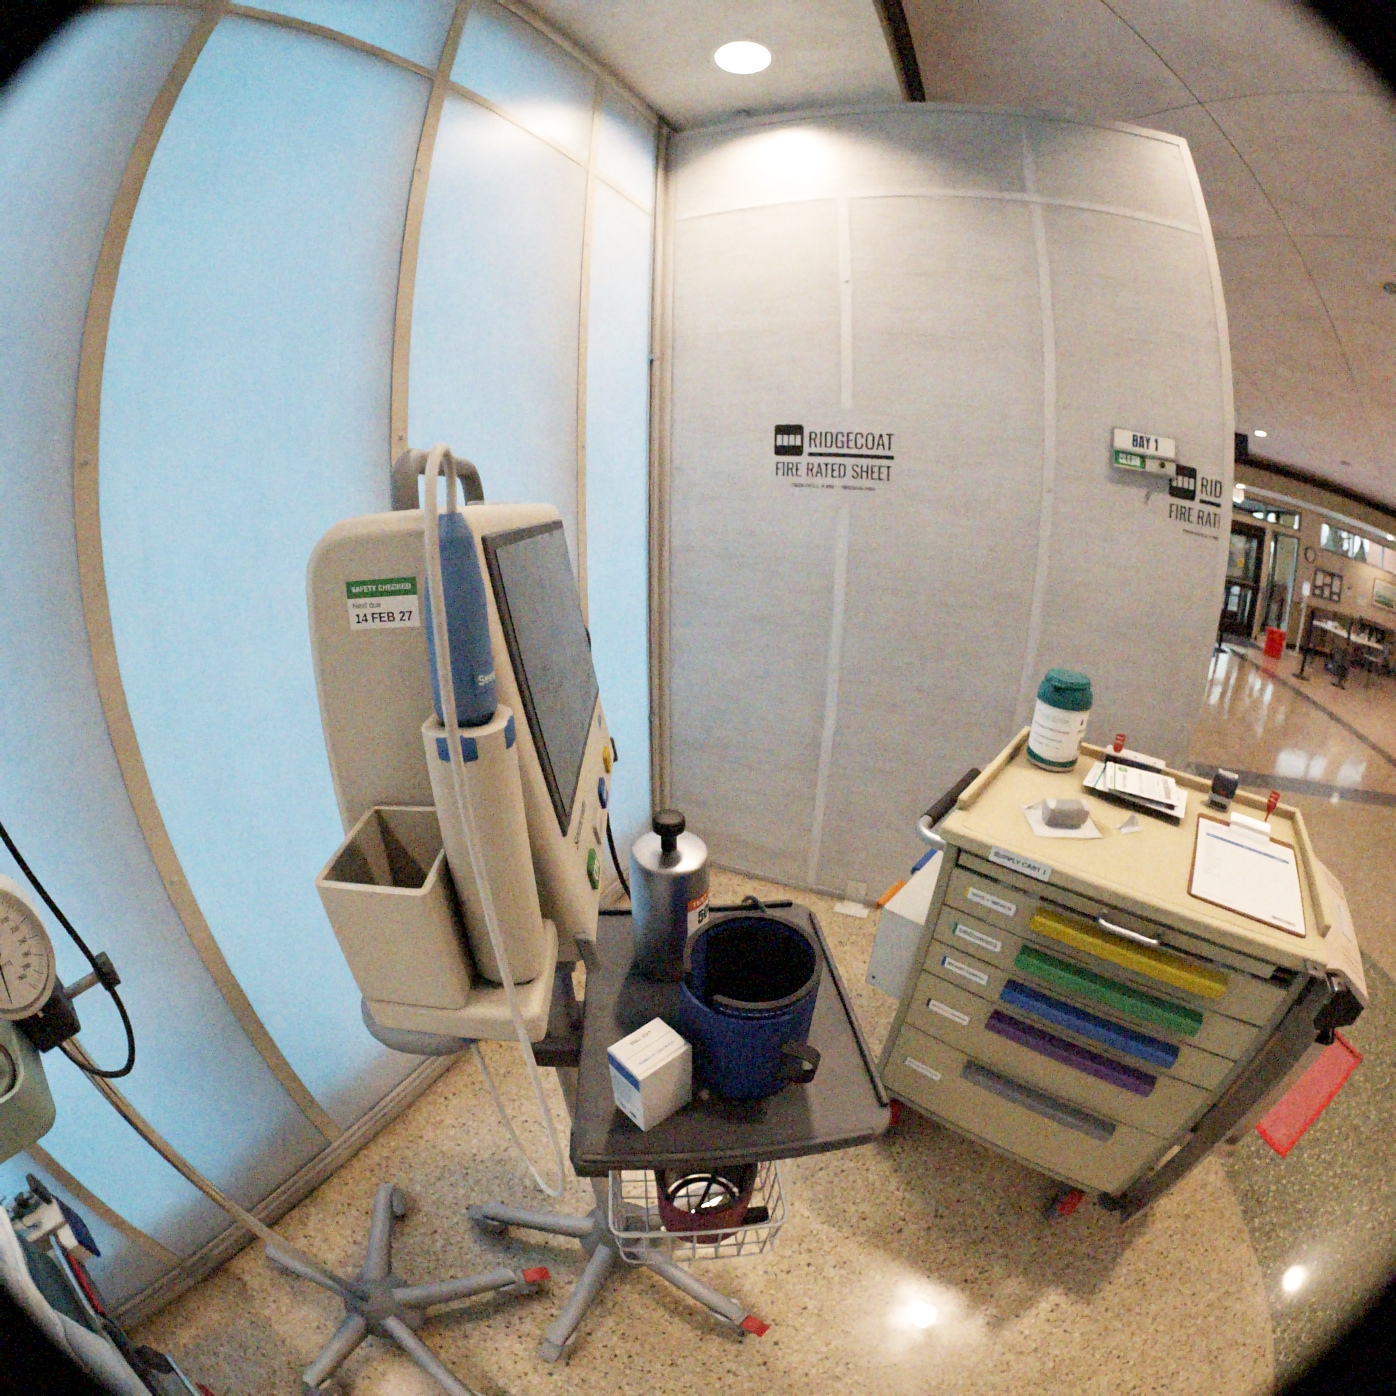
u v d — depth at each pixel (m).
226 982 0.659
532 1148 0.990
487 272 0.966
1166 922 0.559
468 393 1.024
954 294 1.237
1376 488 4.112
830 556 1.627
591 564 1.538
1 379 0.223
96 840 0.468
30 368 0.262
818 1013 0.504
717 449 1.676
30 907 0.183
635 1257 0.670
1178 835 0.712
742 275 1.464
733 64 0.987
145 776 0.550
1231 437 0.991
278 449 0.686
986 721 1.555
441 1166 0.896
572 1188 0.900
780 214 1.346
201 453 0.565
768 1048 0.376
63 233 0.204
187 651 0.608
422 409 0.930
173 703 0.593
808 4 0.681
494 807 0.205
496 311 1.025
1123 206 0.895
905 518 1.502
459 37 0.585
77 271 0.262
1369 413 2.285
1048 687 0.953
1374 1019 0.679
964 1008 0.842
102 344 0.355
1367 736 2.940
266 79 0.333
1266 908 0.491
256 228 0.497
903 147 1.111
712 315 1.545
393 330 0.814
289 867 0.803
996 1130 0.806
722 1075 0.393
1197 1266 0.384
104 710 0.484
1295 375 2.629
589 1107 0.395
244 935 0.707
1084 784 0.910
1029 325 1.176
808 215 1.315
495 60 0.702
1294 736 3.106
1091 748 1.016
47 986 0.180
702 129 1.313
